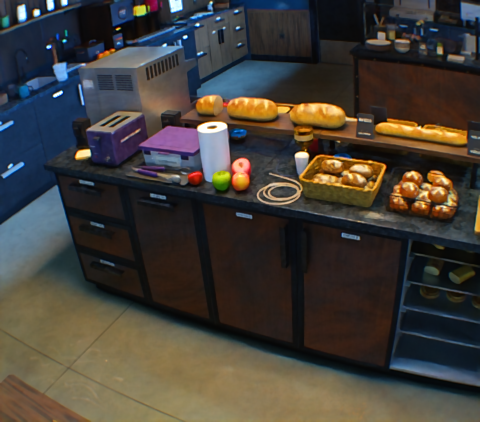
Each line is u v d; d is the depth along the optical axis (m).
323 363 2.413
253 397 2.273
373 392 2.206
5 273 3.304
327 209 1.934
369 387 2.237
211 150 2.135
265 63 7.358
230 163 2.227
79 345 2.657
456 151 1.942
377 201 1.950
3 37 4.154
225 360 2.499
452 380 2.047
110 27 4.778
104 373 2.467
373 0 6.286
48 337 2.722
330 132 2.195
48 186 4.361
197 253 2.383
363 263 1.958
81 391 2.359
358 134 2.118
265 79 6.614
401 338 2.248
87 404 2.283
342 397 2.209
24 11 4.116
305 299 2.200
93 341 2.681
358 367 2.355
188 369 2.464
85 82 2.656
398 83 4.067
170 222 2.367
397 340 2.193
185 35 5.679
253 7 7.121
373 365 2.200
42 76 4.496
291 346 2.394
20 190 3.982
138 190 2.366
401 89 4.080
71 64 4.645
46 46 4.360
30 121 3.942
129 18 4.963
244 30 7.301
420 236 1.740
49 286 3.145
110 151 2.400
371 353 2.172
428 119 4.088
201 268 2.419
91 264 2.816
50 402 1.391
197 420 2.177
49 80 4.431
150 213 2.404
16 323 2.836
